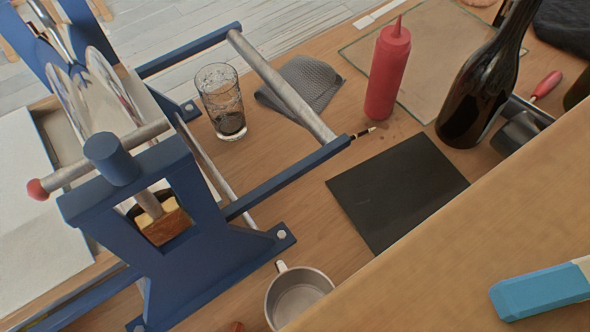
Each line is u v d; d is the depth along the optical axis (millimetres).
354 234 588
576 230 104
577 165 114
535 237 103
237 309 537
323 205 614
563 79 736
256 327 524
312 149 668
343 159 656
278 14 2218
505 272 98
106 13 2188
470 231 104
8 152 456
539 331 91
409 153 652
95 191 279
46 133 496
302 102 532
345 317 94
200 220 390
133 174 276
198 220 388
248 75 759
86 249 393
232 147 674
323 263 567
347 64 768
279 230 586
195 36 2140
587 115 123
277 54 2056
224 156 665
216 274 521
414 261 100
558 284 88
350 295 96
